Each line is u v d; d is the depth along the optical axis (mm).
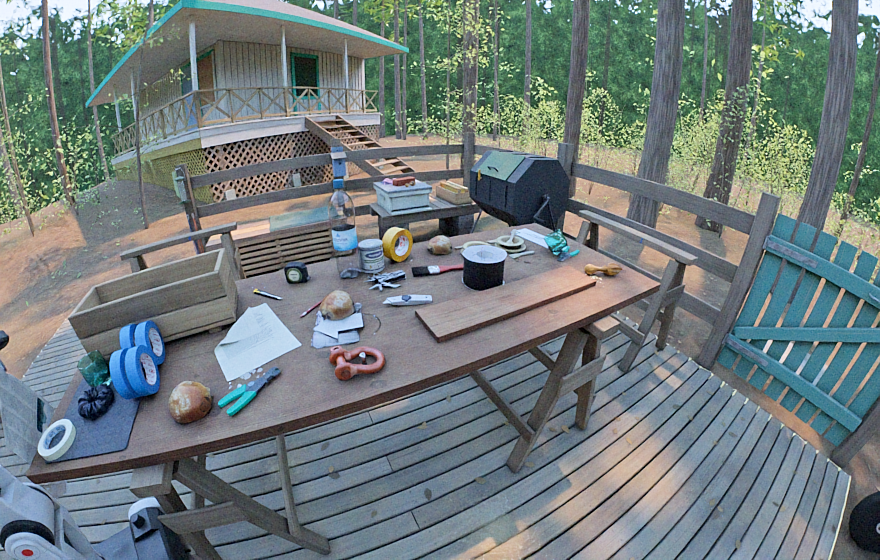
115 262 3193
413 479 1194
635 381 1677
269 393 615
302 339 786
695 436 1297
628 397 1573
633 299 1018
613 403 1544
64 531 341
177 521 505
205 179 2572
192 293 705
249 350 729
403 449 1338
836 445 941
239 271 2074
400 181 3065
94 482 820
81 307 554
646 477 1147
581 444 1337
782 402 1278
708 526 888
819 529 675
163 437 465
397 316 893
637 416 1454
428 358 744
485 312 884
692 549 824
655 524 952
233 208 2844
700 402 1487
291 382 650
